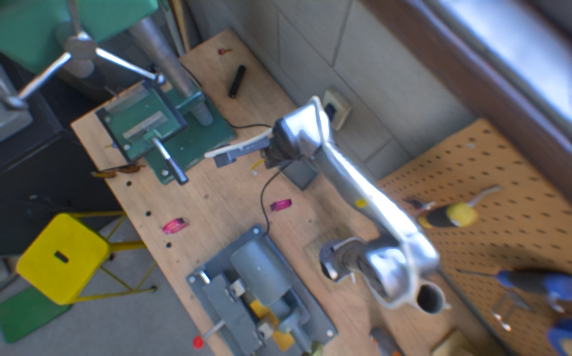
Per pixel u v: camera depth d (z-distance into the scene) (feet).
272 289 1.926
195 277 2.300
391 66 1.325
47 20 1.060
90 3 1.106
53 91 3.311
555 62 0.876
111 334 4.941
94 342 4.908
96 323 4.982
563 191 0.961
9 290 5.099
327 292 2.390
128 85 4.680
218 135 2.624
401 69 1.282
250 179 2.624
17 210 3.429
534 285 1.169
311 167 2.638
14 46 1.061
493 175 1.120
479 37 0.900
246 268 1.974
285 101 2.825
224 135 2.624
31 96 2.954
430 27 0.974
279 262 2.072
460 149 1.183
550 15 0.920
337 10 1.398
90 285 5.134
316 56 1.867
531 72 0.867
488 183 1.171
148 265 5.230
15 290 5.100
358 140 2.135
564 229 0.999
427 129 1.391
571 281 1.074
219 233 2.501
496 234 1.337
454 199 1.445
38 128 2.867
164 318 5.013
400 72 1.300
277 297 1.921
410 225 0.899
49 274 3.172
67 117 3.172
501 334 1.991
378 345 2.065
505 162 1.031
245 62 2.930
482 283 1.756
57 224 3.308
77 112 3.549
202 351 4.891
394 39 1.205
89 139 2.705
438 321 2.344
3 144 2.821
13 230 3.691
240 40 2.996
